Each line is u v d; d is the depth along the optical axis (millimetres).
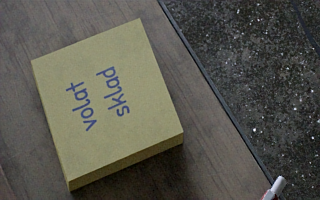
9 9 598
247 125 1536
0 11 597
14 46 584
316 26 1635
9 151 548
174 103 566
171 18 597
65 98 553
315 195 1477
